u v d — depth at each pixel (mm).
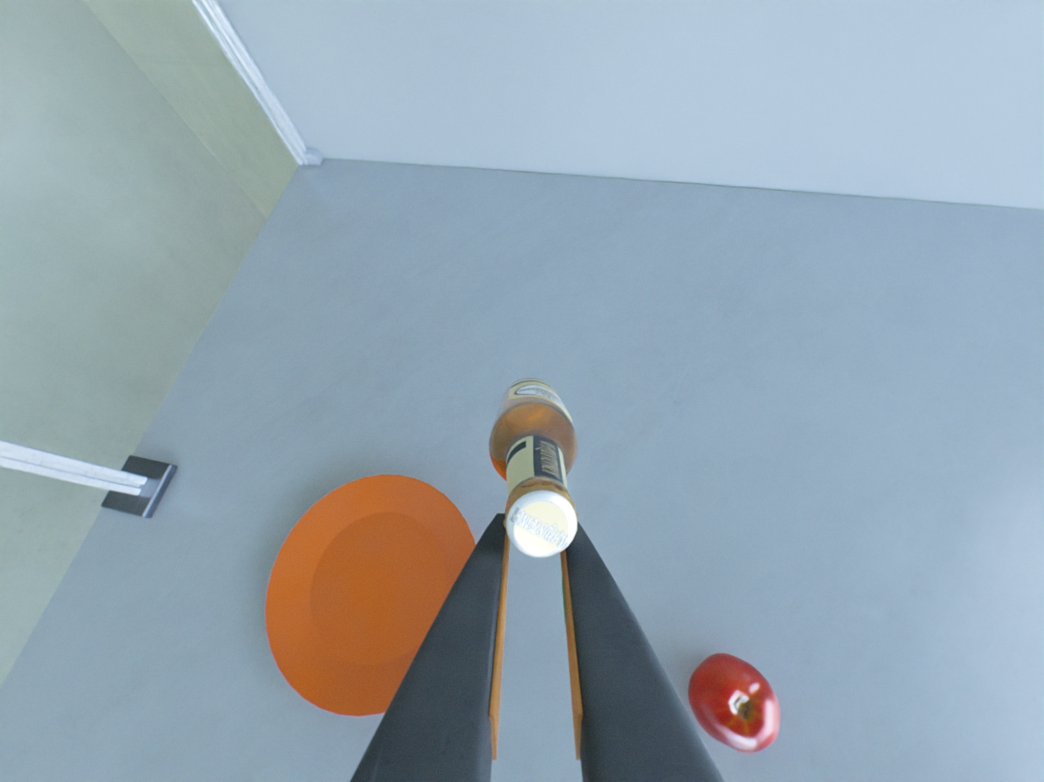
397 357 551
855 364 490
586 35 482
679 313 538
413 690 111
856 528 423
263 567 462
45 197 876
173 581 466
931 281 522
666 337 526
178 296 1172
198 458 521
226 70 941
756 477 451
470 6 480
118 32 920
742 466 457
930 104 472
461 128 619
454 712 106
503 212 633
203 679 425
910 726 359
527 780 370
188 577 466
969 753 349
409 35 521
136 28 902
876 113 491
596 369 518
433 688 112
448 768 95
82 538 1052
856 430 460
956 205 563
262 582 456
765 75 481
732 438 470
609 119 563
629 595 419
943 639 381
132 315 1071
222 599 453
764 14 433
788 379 490
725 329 523
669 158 594
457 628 129
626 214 610
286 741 397
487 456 488
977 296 509
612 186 633
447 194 659
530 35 494
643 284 560
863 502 432
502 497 468
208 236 1222
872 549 414
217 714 411
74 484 1016
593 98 543
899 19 414
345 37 539
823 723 366
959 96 459
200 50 913
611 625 130
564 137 599
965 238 542
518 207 634
